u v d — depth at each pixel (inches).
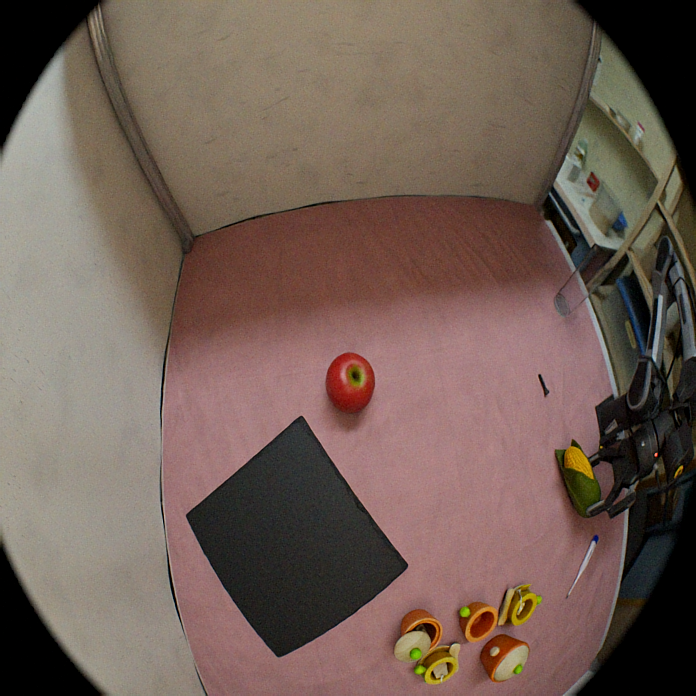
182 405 14.69
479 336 15.46
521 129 13.67
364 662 8.70
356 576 10.78
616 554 7.17
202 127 12.47
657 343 6.75
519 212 20.02
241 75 10.25
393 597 10.35
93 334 8.98
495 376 14.43
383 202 20.17
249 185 17.66
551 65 7.23
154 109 9.70
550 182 16.88
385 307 16.48
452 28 7.94
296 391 14.79
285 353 15.66
